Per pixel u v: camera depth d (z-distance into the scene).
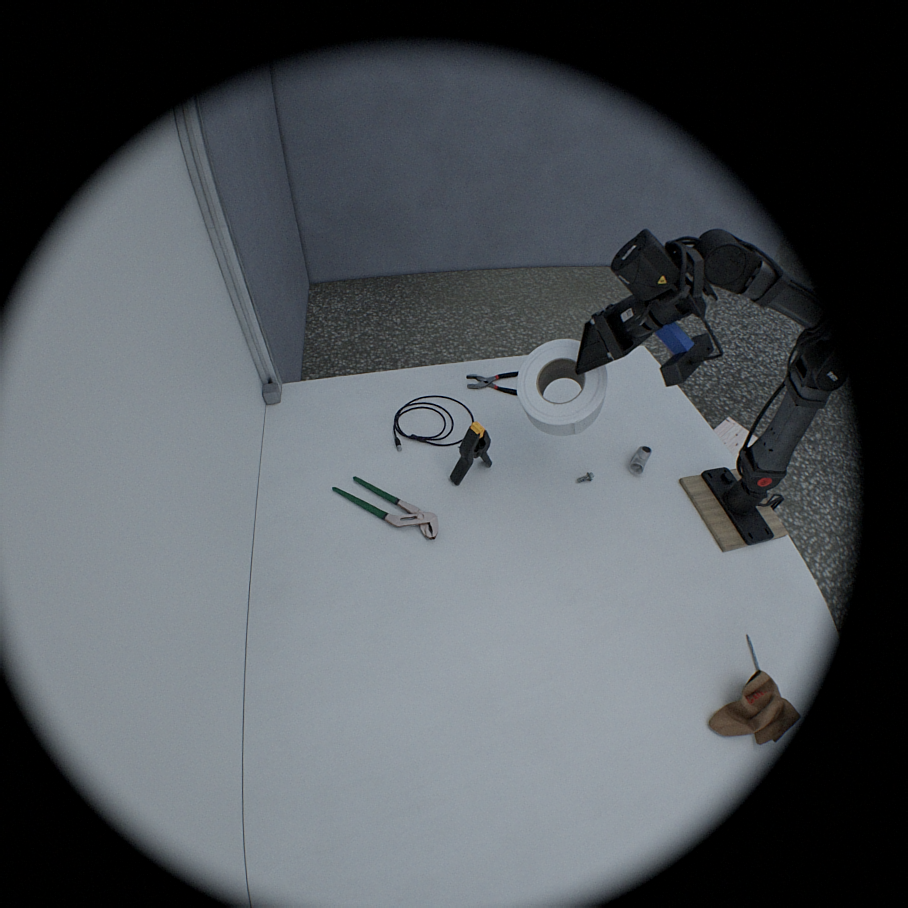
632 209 2.953
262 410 0.958
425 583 0.705
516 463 0.867
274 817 0.498
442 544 0.751
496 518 0.784
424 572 0.718
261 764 0.539
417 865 0.464
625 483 0.829
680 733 0.545
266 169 1.894
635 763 0.526
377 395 1.009
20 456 0.250
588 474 0.827
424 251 3.101
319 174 2.546
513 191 2.792
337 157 2.475
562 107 2.322
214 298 0.703
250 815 0.498
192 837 0.365
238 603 0.643
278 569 0.726
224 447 0.680
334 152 2.446
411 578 0.712
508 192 2.795
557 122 2.409
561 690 0.595
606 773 0.522
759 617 0.644
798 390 0.524
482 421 0.946
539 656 0.627
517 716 0.575
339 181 2.603
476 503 0.806
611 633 0.644
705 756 0.521
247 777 0.528
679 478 0.835
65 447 0.302
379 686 0.605
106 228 0.367
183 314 0.564
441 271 3.255
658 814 0.481
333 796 0.516
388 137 2.415
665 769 0.517
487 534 0.763
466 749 0.550
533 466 0.861
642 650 0.625
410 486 0.835
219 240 0.709
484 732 0.563
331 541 0.760
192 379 0.579
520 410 0.967
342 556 0.740
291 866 0.460
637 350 1.117
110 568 0.343
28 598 0.240
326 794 0.517
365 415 0.966
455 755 0.546
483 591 0.695
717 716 0.542
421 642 0.645
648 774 0.516
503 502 0.806
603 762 0.531
